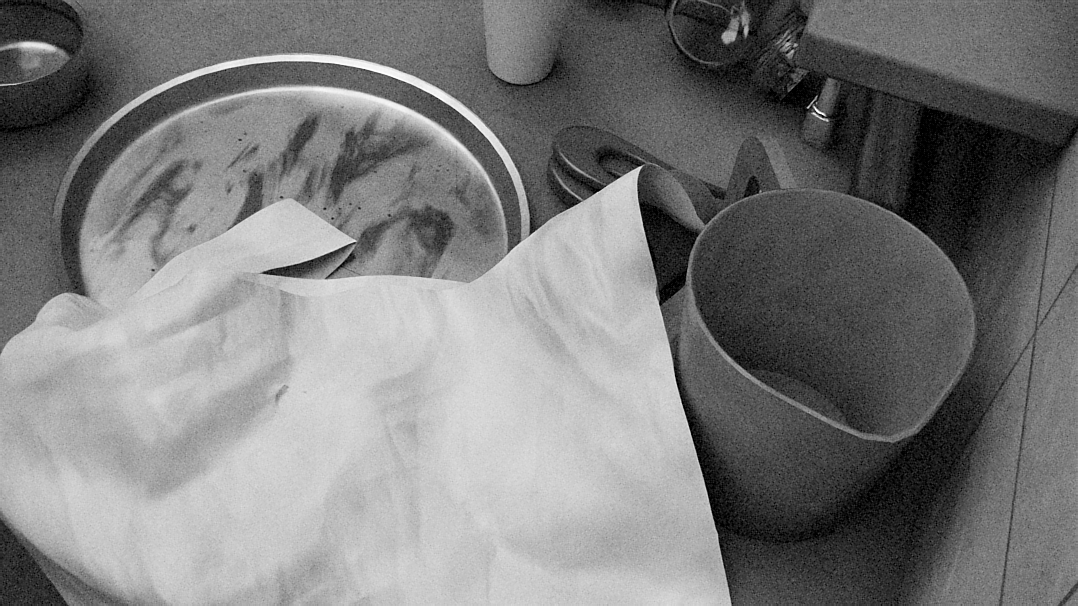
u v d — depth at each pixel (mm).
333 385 609
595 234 596
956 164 789
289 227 694
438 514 592
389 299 639
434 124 762
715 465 580
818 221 601
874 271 606
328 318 637
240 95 761
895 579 608
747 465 563
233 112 752
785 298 635
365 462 587
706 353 538
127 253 680
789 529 596
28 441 595
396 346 626
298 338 629
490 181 738
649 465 576
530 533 587
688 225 625
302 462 593
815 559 610
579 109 785
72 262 669
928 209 763
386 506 586
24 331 603
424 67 794
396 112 766
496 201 730
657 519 579
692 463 573
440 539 586
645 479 577
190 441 590
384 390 609
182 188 712
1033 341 509
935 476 609
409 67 793
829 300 630
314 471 586
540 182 744
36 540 590
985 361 584
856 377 642
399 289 645
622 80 806
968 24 577
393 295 641
